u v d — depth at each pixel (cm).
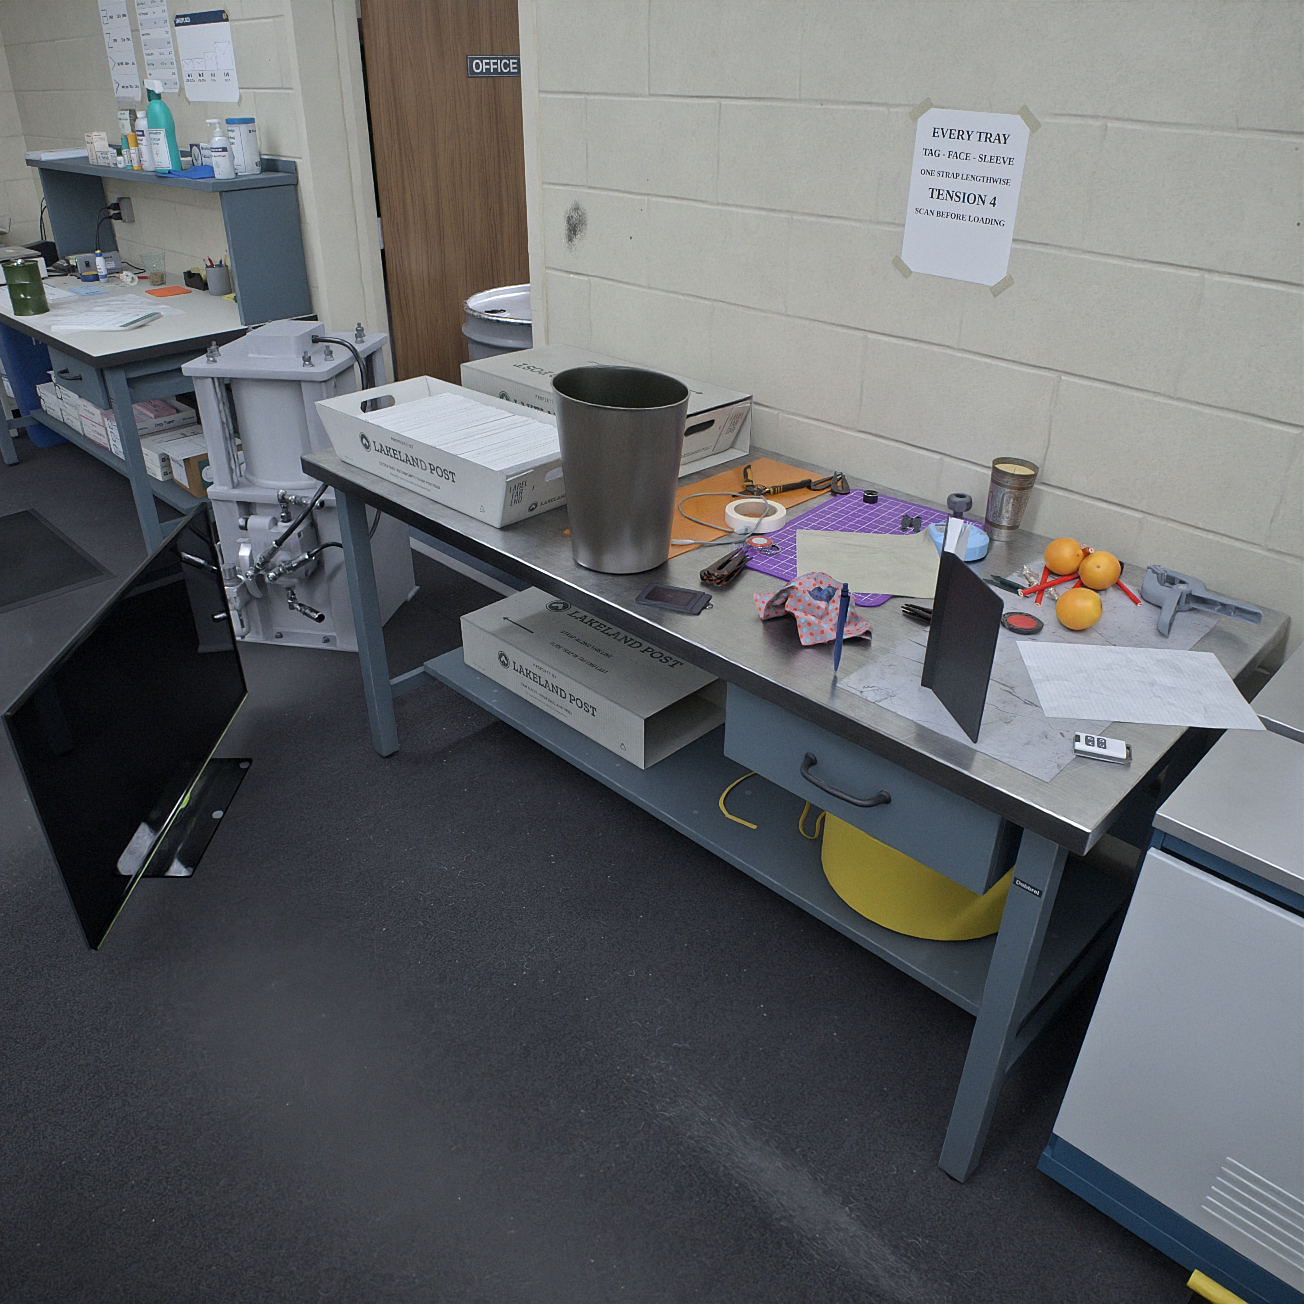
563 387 175.8
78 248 446.9
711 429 219.8
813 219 203.8
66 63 431.8
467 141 353.0
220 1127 173.6
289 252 339.2
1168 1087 134.4
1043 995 171.3
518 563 182.0
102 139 376.6
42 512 409.3
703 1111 177.8
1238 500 166.2
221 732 265.7
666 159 224.0
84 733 198.8
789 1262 154.6
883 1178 166.7
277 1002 197.5
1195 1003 127.1
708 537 189.4
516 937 213.2
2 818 243.9
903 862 175.7
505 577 358.2
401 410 219.9
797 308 214.3
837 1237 158.0
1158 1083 135.4
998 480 184.0
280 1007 196.5
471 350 335.8
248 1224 158.7
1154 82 152.5
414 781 258.5
